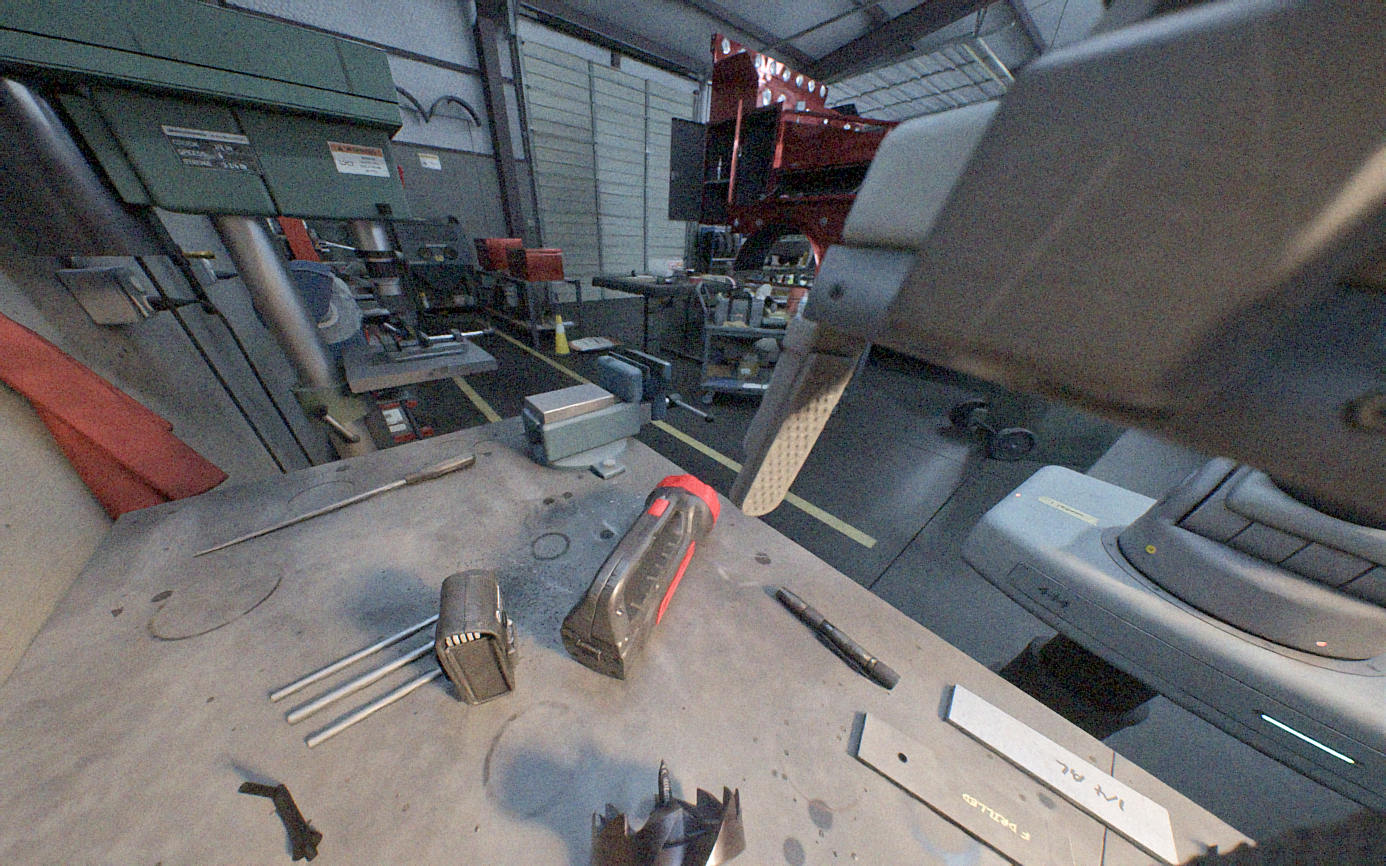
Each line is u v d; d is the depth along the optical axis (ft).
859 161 10.798
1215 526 1.117
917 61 21.548
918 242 0.237
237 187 1.857
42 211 1.573
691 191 15.249
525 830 0.790
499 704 1.004
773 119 13.604
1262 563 1.049
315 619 1.207
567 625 0.983
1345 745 0.912
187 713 0.960
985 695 1.057
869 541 5.399
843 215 11.753
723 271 22.329
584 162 21.552
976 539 1.590
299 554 1.448
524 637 1.176
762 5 18.841
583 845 0.772
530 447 2.240
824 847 0.779
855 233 0.277
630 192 24.052
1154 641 1.142
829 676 1.094
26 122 1.472
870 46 21.266
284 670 1.064
